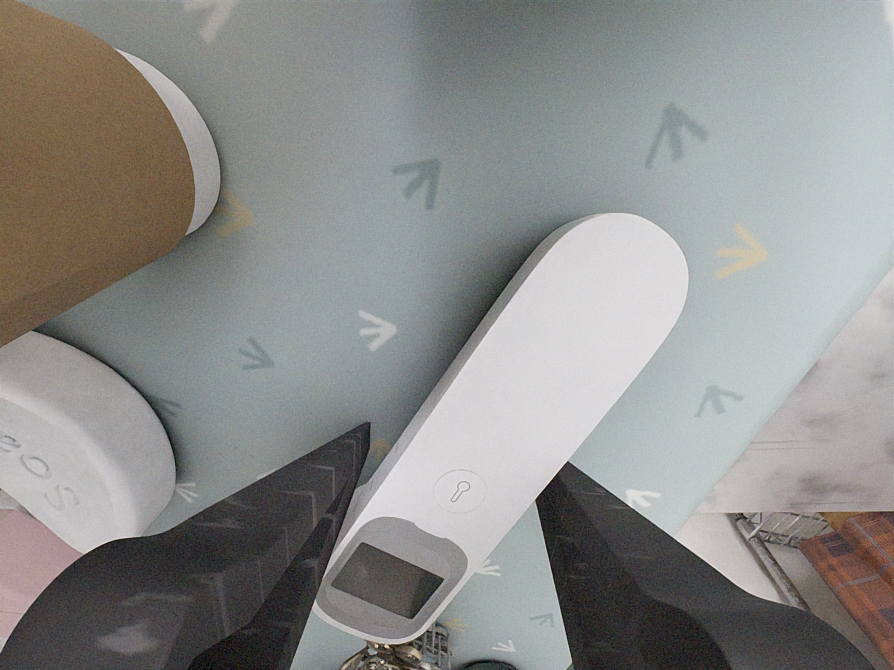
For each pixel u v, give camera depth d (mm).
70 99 54
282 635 73
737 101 79
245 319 116
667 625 54
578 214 93
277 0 78
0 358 107
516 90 82
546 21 76
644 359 83
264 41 82
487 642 199
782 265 94
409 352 117
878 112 78
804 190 86
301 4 78
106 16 82
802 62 75
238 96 87
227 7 79
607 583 69
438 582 101
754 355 106
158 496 133
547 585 169
